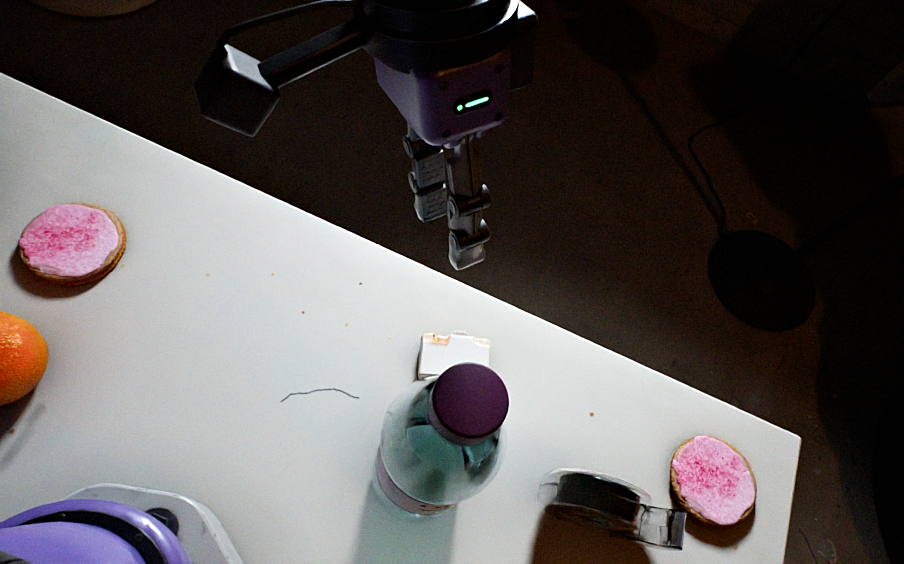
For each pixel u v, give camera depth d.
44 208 0.475
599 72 1.679
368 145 1.450
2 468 0.397
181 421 0.427
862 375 1.413
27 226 0.457
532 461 0.456
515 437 0.461
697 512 0.451
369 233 1.353
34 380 0.405
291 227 0.503
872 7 1.573
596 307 1.371
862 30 1.626
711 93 1.718
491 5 0.234
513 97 1.589
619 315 1.372
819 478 1.289
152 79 1.427
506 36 0.247
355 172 1.413
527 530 0.435
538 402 0.476
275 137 1.417
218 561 0.354
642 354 1.341
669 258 1.459
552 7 1.756
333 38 0.245
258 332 0.462
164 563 0.301
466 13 0.229
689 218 1.520
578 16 1.750
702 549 0.450
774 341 1.411
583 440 0.469
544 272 1.386
